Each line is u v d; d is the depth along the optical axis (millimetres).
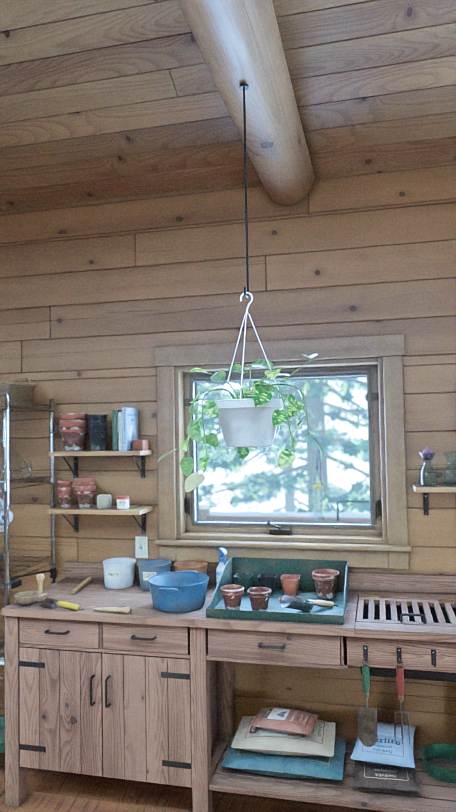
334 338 3061
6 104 2874
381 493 3094
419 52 2495
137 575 3258
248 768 2612
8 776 2778
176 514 3249
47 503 3426
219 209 3249
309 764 2580
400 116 2777
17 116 2932
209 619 2569
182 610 2671
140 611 2702
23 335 3495
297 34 2464
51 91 2791
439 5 2321
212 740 2904
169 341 3289
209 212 3261
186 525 3325
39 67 2684
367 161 3025
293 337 3134
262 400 1847
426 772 2632
